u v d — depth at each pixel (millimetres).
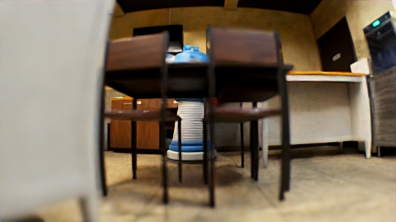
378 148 1284
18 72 222
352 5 1862
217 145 2855
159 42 835
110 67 839
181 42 2950
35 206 230
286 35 3064
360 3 1688
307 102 1784
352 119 1637
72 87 369
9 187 186
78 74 386
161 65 822
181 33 2969
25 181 224
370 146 1331
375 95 1313
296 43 3046
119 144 2471
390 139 1108
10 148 203
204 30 3074
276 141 1799
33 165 250
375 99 1315
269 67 900
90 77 424
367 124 1359
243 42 800
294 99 1814
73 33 356
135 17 3123
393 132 1076
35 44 254
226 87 1033
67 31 336
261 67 900
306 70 2988
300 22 3099
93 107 437
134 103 1502
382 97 1218
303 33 3072
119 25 3110
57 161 313
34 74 260
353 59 2083
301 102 1796
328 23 2556
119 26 3107
